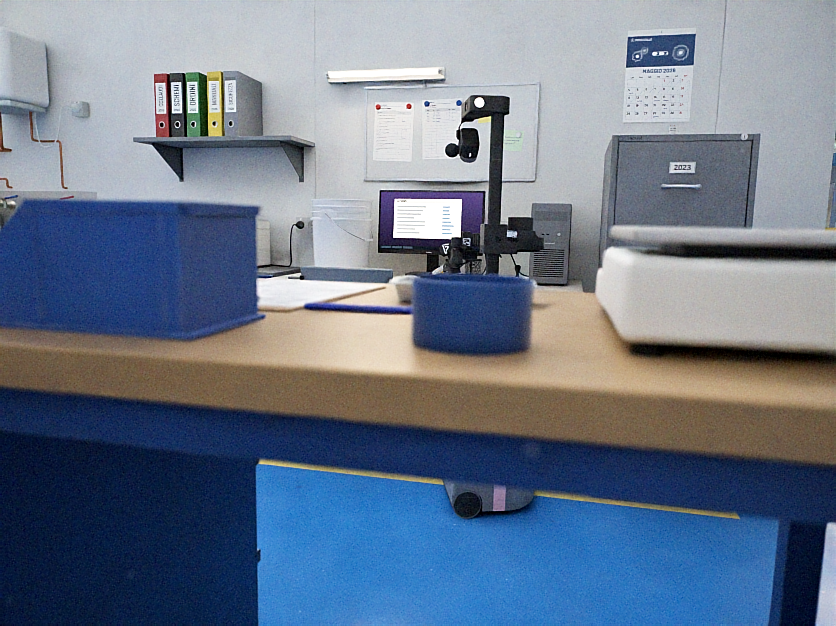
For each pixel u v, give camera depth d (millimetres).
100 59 3694
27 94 3623
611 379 466
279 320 707
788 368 514
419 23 3246
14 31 3525
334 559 1929
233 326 652
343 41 3349
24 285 618
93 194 3814
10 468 668
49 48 3762
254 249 705
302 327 664
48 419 583
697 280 524
